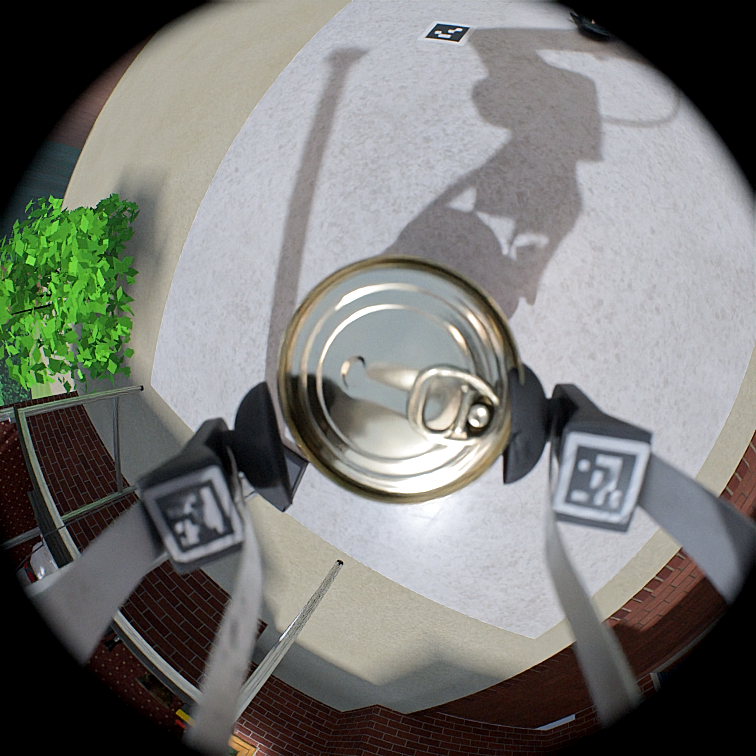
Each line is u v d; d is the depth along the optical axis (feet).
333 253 0.626
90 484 4.763
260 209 0.668
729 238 0.300
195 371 0.817
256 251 0.687
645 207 0.391
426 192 0.544
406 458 0.271
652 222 0.392
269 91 0.606
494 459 0.235
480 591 0.638
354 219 0.599
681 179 0.327
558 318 0.507
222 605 4.607
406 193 0.556
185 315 0.804
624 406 0.481
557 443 0.243
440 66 0.458
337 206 0.606
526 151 0.459
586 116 0.383
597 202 0.433
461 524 0.627
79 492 4.318
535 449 0.213
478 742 3.393
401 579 0.702
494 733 3.698
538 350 0.529
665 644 2.386
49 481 3.743
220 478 0.167
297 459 0.706
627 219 0.415
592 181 0.425
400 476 0.275
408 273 0.245
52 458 4.256
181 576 4.631
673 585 2.448
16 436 1.989
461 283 0.235
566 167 0.438
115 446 4.313
